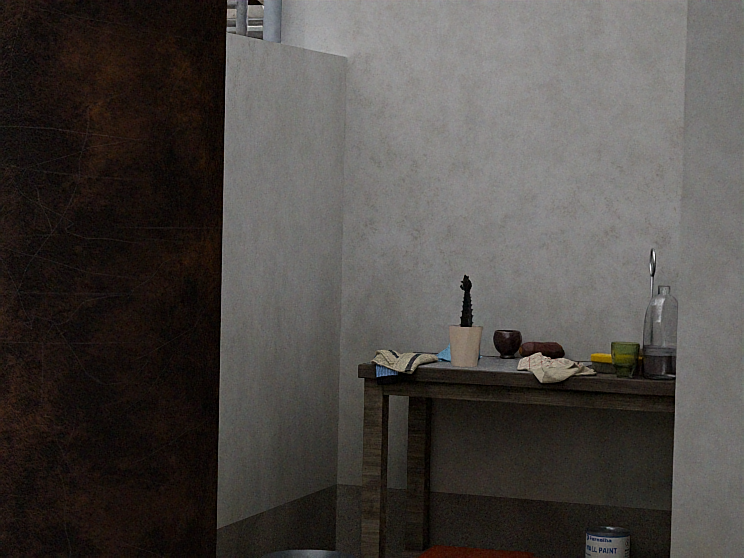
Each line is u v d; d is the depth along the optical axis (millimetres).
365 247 6200
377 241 6185
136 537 487
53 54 478
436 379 5581
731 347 3054
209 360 505
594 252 5938
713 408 3068
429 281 6128
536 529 6036
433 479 6149
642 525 5918
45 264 481
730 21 3035
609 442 5944
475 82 6050
